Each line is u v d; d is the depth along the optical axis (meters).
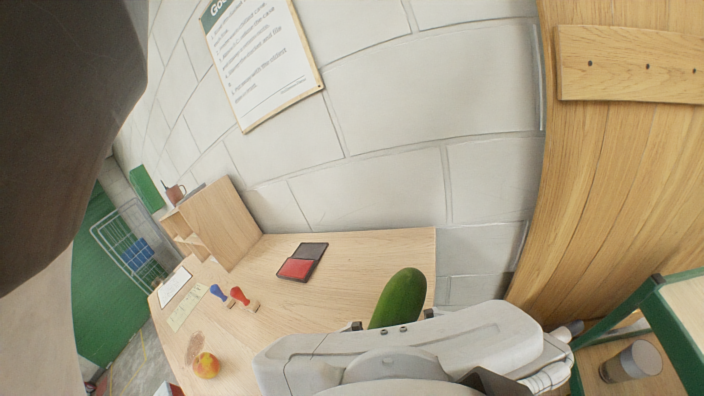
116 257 1.459
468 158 0.346
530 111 0.238
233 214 0.604
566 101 0.163
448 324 0.109
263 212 0.680
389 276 0.369
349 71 0.313
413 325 0.124
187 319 0.396
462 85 0.266
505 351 0.059
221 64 0.342
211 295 0.474
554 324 0.486
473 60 0.230
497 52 0.203
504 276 0.498
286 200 0.595
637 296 0.106
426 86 0.291
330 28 0.262
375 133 0.382
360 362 0.077
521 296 0.448
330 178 0.489
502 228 0.408
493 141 0.305
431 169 0.391
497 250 0.452
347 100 0.354
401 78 0.296
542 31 0.127
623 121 0.118
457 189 0.396
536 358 0.053
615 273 0.259
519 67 0.202
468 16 0.183
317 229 0.631
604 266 0.269
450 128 0.324
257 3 0.229
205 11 0.240
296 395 0.070
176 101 0.472
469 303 0.637
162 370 0.944
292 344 0.120
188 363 0.260
